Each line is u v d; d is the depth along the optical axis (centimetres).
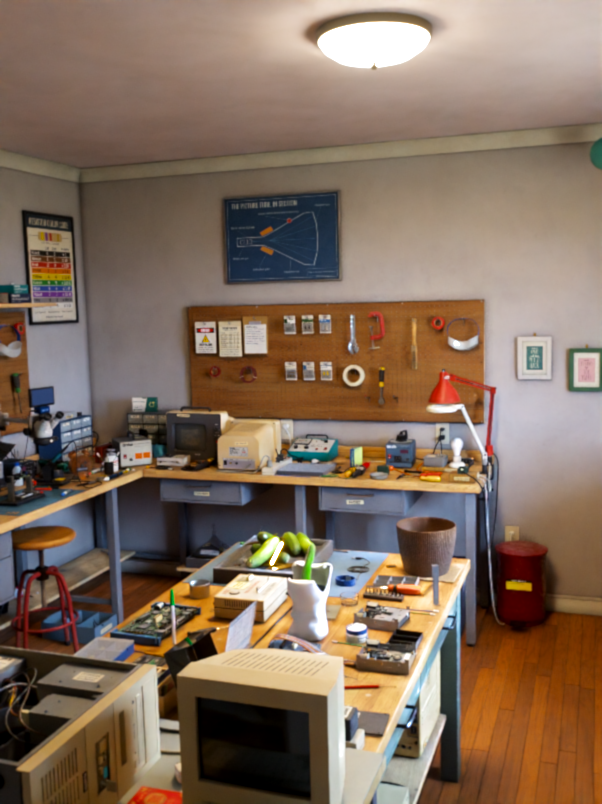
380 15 239.3
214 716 134.0
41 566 392.9
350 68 297.1
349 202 453.3
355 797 144.4
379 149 442.8
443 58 287.6
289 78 308.4
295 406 474.2
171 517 511.8
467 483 392.6
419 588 252.2
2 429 407.8
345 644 218.3
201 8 232.6
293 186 462.4
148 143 426.2
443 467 420.3
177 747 162.2
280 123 386.4
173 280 492.7
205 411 461.4
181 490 443.0
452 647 283.1
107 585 501.2
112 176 496.7
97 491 406.0
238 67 292.1
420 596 251.9
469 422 408.5
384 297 453.1
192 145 434.7
